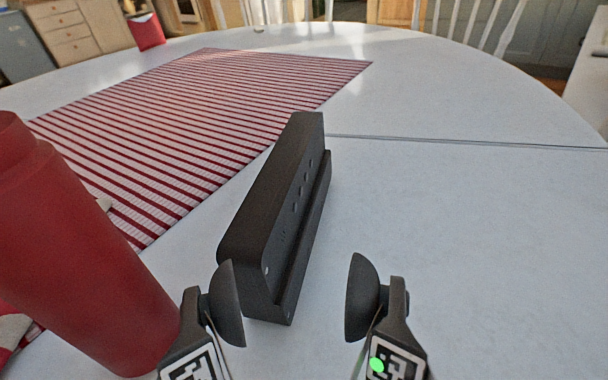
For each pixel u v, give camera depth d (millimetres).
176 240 290
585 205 264
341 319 213
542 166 308
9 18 3122
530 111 390
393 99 462
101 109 571
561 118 369
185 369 102
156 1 4144
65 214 127
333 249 260
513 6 1955
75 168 415
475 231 257
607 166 297
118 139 467
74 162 428
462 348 190
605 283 210
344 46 694
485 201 281
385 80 520
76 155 443
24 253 118
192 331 109
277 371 192
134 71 743
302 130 259
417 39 670
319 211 281
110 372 204
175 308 214
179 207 324
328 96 493
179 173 373
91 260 140
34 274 124
